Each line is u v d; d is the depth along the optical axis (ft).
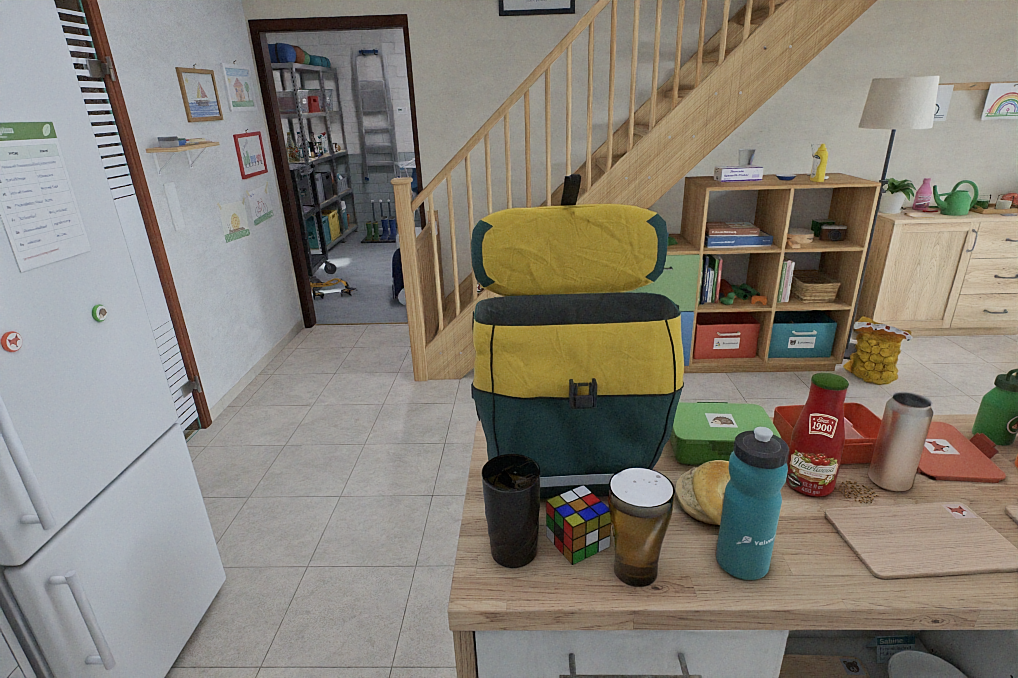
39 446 4.099
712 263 10.878
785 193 9.987
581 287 3.247
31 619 4.134
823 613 2.530
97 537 4.626
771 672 2.786
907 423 3.050
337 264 19.604
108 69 7.666
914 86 9.574
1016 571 2.686
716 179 10.495
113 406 4.829
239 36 11.321
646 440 2.980
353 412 10.250
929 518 2.992
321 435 9.574
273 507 7.902
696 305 10.625
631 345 2.805
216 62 10.465
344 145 23.088
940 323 12.365
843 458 3.448
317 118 22.751
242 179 11.337
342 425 9.850
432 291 12.786
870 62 11.611
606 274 3.228
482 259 3.204
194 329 9.632
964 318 12.308
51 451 4.200
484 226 3.171
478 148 12.430
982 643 3.286
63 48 4.375
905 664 3.526
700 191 10.129
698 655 2.751
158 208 8.754
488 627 2.609
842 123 12.072
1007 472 3.366
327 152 22.276
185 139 8.991
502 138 12.338
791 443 3.249
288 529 7.485
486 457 3.659
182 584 5.727
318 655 5.767
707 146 9.522
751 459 2.451
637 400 2.851
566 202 3.175
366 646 5.847
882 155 12.305
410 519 7.595
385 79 21.976
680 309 10.663
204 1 10.110
